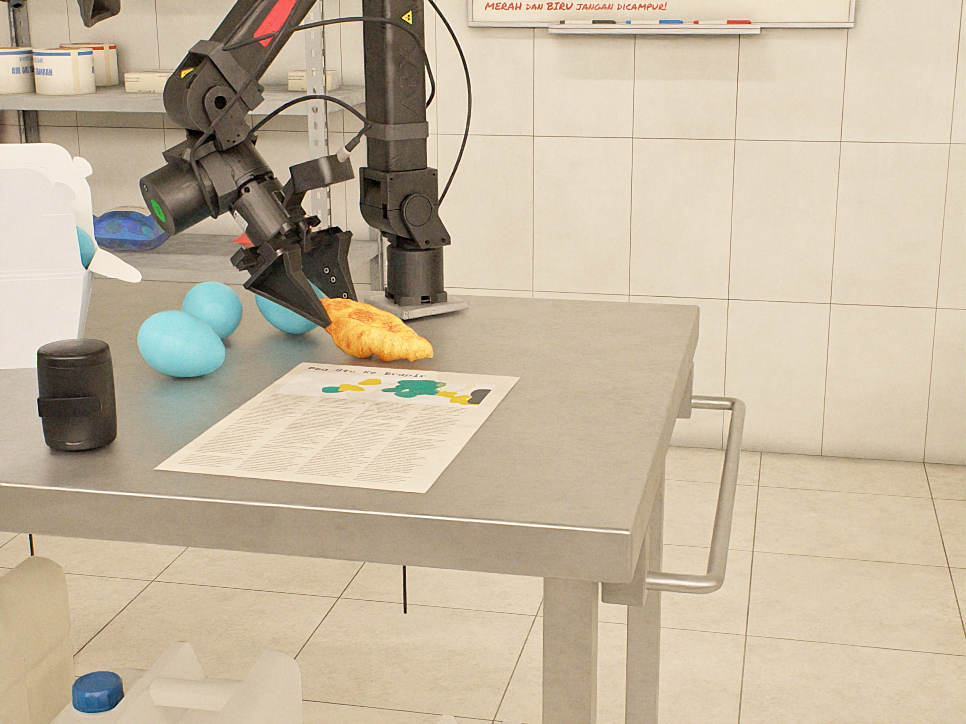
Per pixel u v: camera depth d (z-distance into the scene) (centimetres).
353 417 116.3
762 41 337.6
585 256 360.6
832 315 351.1
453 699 242.9
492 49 351.9
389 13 139.8
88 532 102.0
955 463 354.2
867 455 358.5
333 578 290.9
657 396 121.7
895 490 337.4
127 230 348.1
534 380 126.5
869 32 331.9
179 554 303.3
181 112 131.6
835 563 296.8
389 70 141.3
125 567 297.0
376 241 369.4
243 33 131.7
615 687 246.6
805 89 338.4
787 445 362.3
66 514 102.0
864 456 358.7
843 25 330.5
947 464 354.6
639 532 97.9
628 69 346.0
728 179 347.8
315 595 283.2
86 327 146.0
